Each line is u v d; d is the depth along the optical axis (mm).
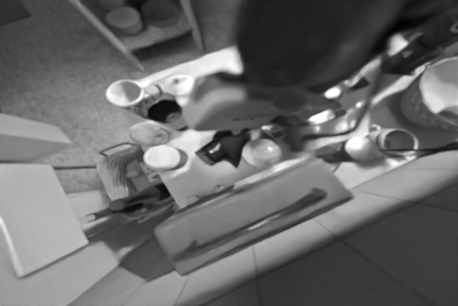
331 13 51
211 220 213
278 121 169
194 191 379
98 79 1268
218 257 199
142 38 1061
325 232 261
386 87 431
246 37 75
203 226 212
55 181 468
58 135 1114
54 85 1257
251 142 300
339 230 252
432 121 328
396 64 412
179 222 213
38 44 1326
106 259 526
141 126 334
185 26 1079
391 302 133
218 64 442
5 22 1358
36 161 1147
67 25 1361
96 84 1260
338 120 413
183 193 378
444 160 337
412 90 339
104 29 883
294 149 154
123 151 575
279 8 59
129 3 1113
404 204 249
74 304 384
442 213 202
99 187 1114
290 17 59
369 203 292
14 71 1279
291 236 290
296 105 174
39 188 423
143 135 327
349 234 233
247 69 83
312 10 53
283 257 243
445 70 368
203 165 391
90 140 1176
